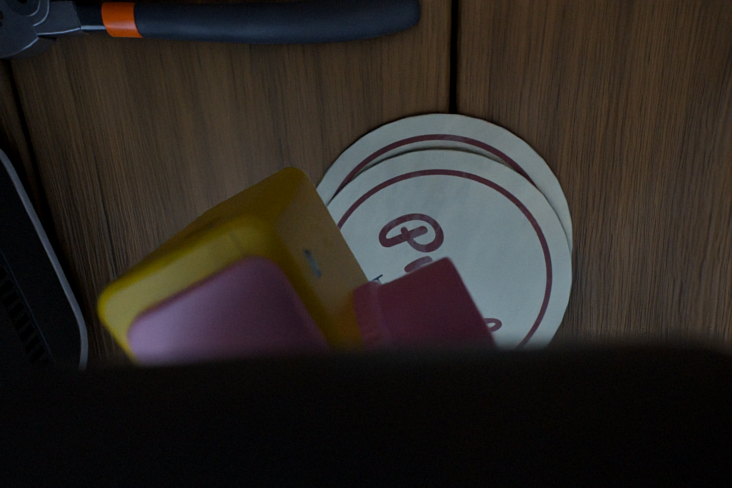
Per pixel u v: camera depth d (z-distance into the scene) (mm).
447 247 191
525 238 188
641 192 185
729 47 172
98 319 210
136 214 197
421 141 182
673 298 195
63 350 187
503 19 172
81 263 204
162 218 197
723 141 179
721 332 197
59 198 197
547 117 180
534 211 185
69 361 189
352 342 73
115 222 198
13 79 190
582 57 174
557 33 173
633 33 172
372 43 176
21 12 171
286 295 65
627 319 198
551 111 179
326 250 87
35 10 171
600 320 199
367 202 188
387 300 85
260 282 64
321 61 178
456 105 181
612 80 176
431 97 180
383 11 163
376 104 181
